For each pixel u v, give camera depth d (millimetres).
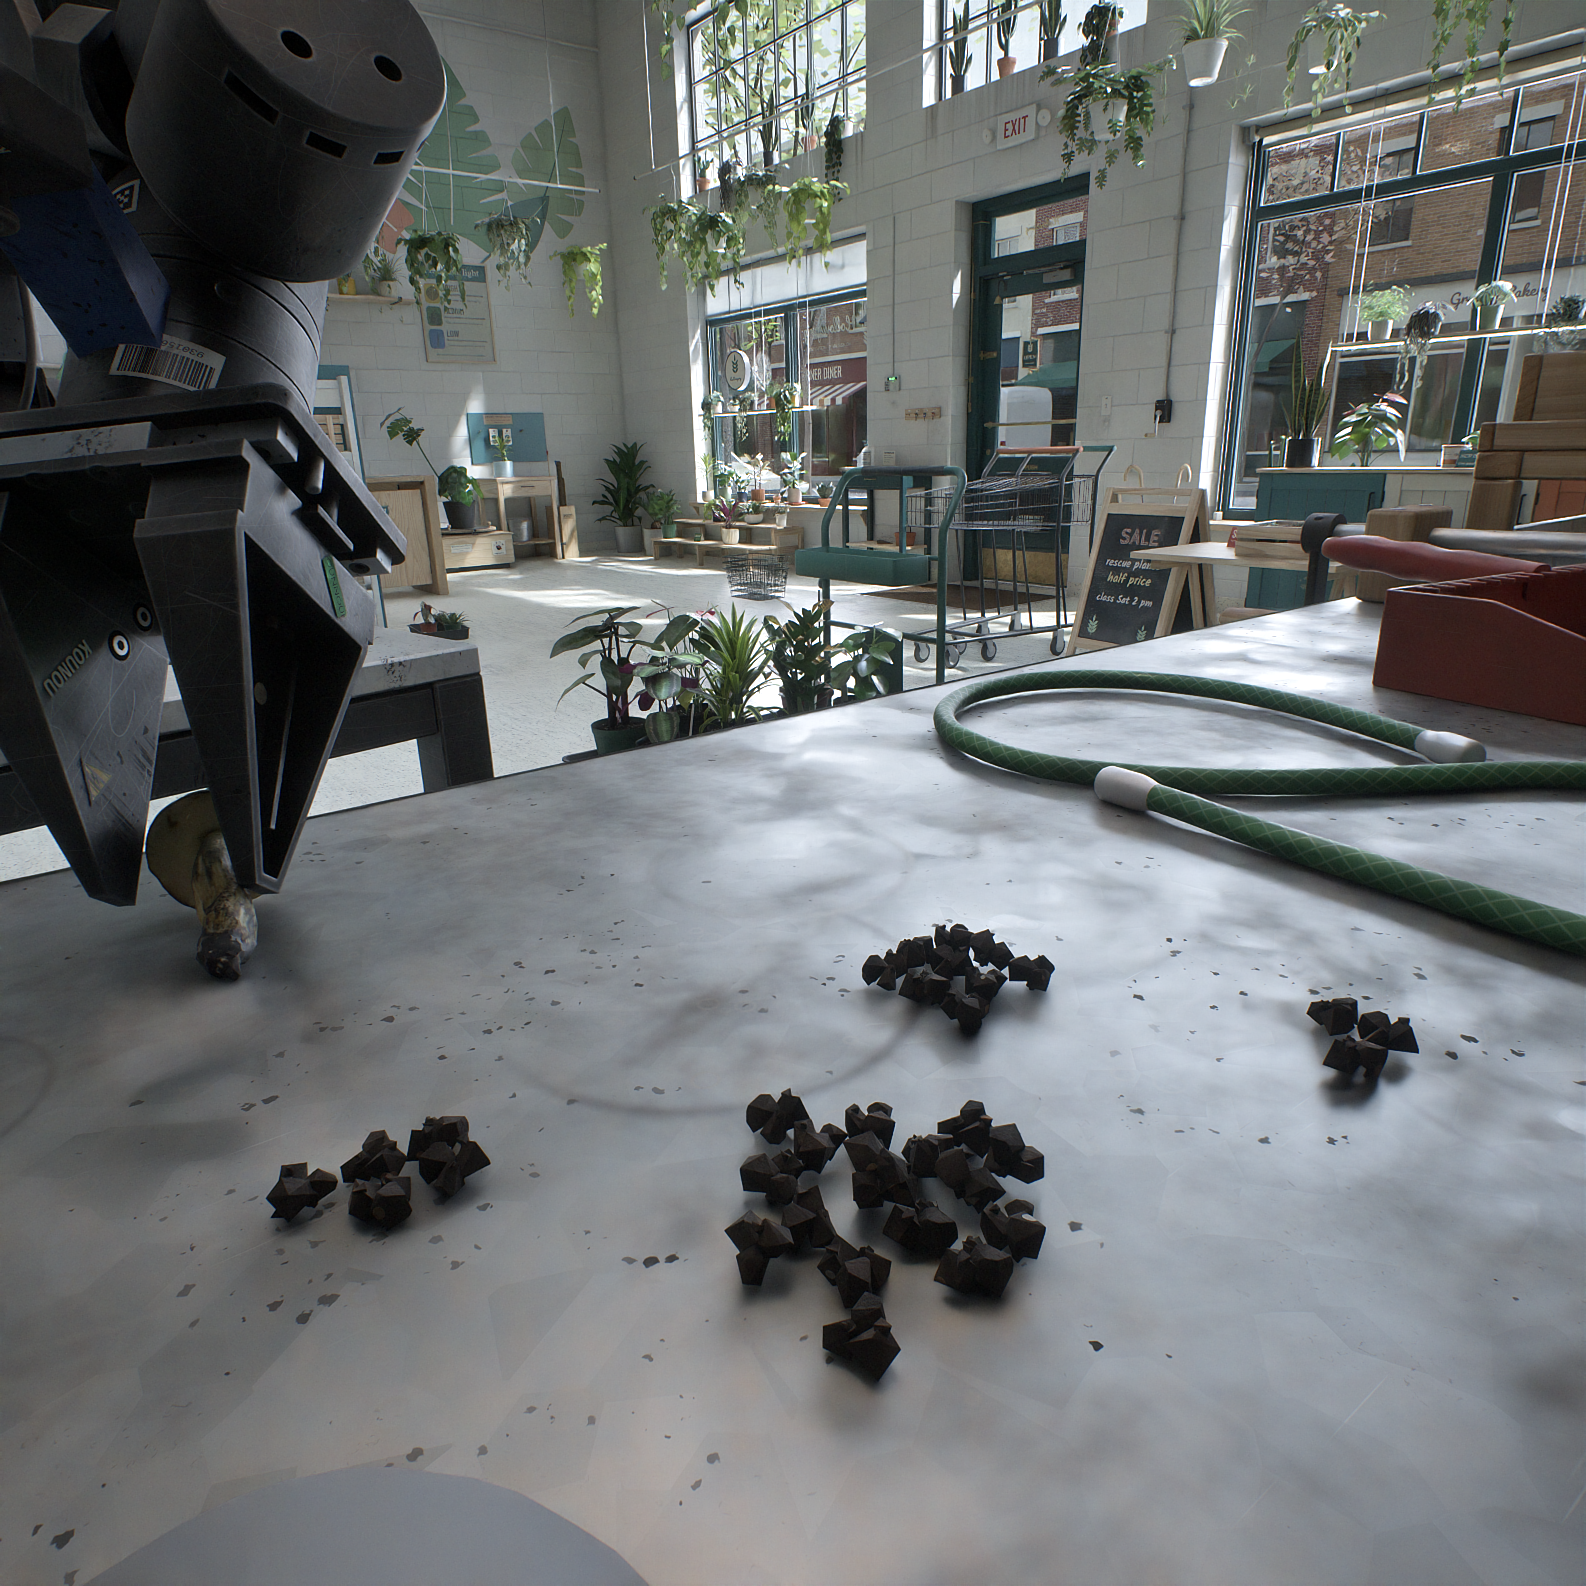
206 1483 131
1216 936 267
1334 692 513
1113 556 4627
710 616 2811
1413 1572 117
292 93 235
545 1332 152
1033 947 264
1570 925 250
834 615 6639
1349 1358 144
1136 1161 185
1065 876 306
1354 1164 182
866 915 284
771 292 9226
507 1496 75
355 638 296
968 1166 176
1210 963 253
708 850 334
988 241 7343
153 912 300
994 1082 209
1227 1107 199
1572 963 248
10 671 255
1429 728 446
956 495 2782
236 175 253
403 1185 178
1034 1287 158
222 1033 235
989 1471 130
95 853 271
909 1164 174
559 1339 151
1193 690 505
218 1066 222
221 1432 138
